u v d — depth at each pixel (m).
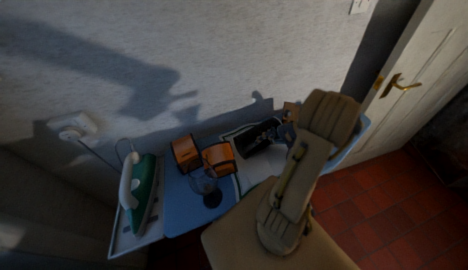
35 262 0.586
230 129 0.819
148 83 0.582
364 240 1.152
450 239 1.132
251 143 0.645
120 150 0.727
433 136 1.444
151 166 0.664
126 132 0.678
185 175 0.662
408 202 1.303
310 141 0.252
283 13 0.587
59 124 0.532
